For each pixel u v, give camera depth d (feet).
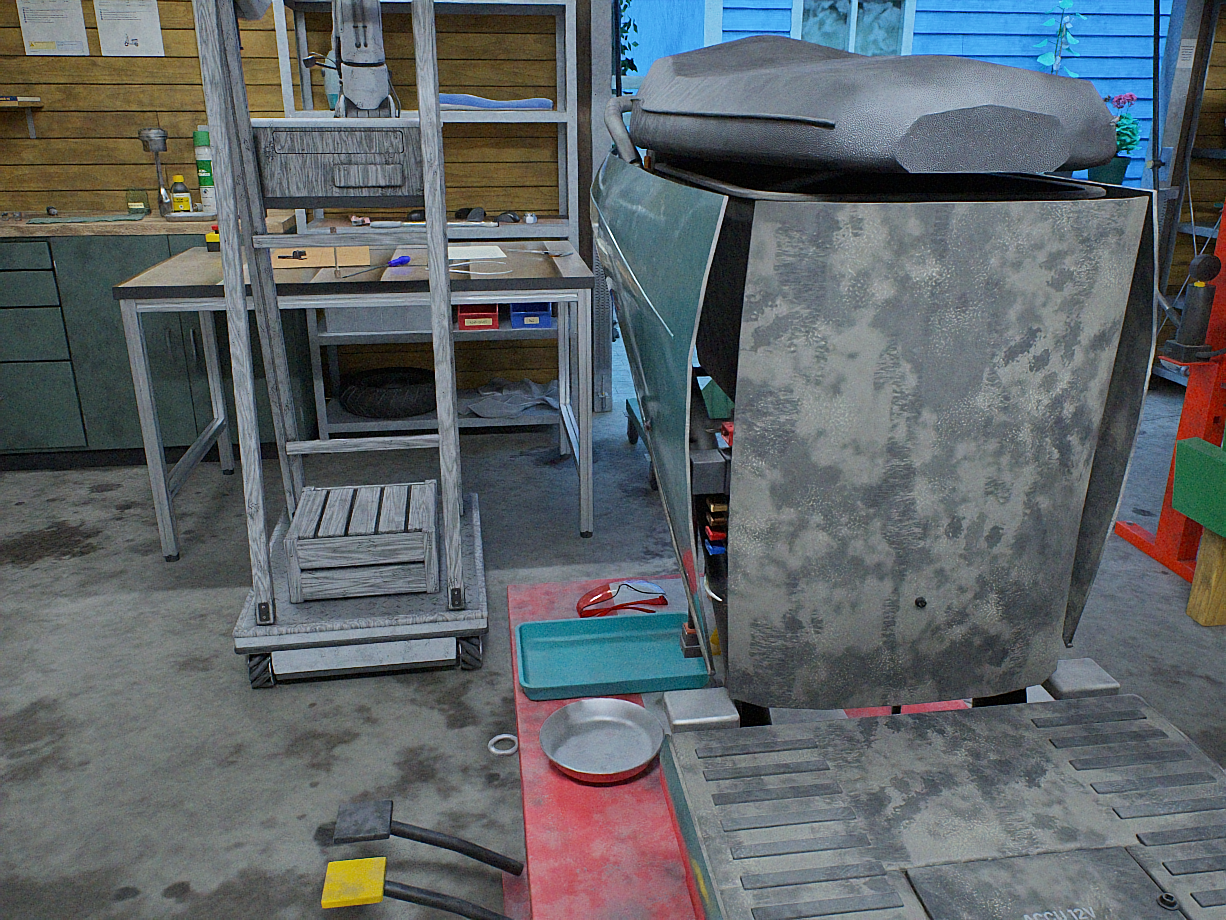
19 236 10.731
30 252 10.806
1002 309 2.203
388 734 6.845
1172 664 7.723
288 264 9.606
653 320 2.531
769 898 1.950
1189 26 13.422
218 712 7.089
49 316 11.057
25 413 11.374
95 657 7.792
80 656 7.805
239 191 7.311
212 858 5.715
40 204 12.262
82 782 6.354
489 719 7.014
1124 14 18.798
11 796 6.224
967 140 2.040
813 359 2.213
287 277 8.958
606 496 11.024
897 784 2.279
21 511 10.587
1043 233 2.140
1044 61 18.312
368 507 7.905
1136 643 8.024
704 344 3.237
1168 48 13.703
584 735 4.046
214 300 8.666
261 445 12.089
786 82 2.216
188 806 6.138
